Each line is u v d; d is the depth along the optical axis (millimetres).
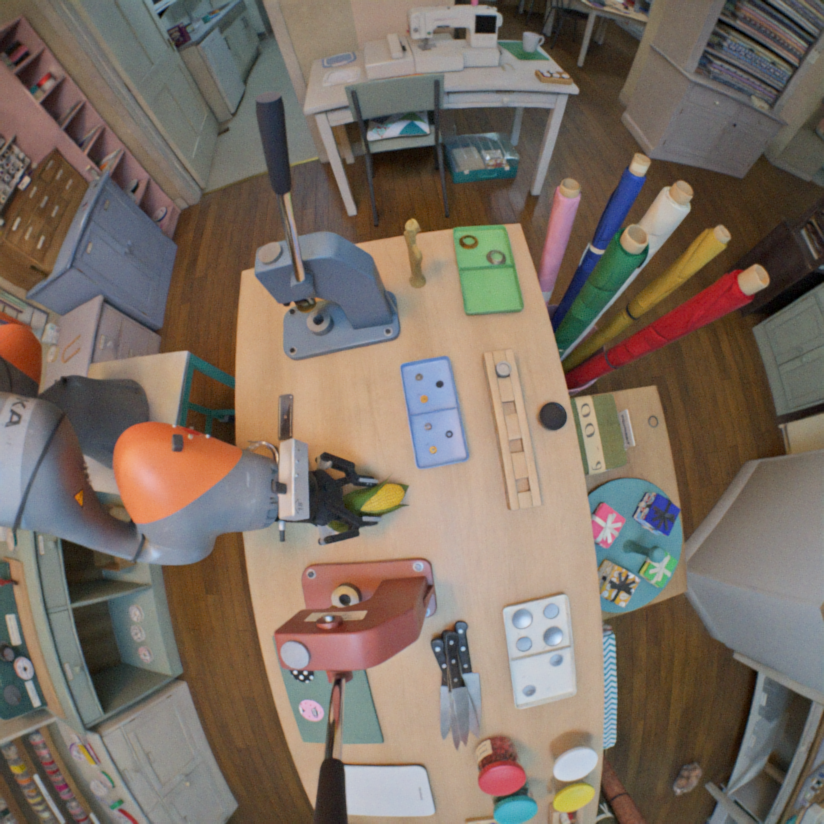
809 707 714
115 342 1331
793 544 746
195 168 1770
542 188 1774
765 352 1472
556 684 504
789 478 995
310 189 1852
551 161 1824
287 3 800
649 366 1532
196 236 1846
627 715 1190
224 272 1761
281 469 374
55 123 629
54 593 750
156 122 1267
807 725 484
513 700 506
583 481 580
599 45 2298
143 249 1516
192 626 1378
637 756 1116
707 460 1424
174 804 720
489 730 494
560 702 498
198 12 1627
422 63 1013
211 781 1058
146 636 1274
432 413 613
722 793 789
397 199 1792
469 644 534
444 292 663
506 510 578
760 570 814
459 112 1960
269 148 221
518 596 547
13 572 656
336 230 1767
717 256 1651
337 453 611
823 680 444
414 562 551
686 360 1529
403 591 466
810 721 480
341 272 456
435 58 992
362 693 511
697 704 1151
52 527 201
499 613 543
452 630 541
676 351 1540
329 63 1148
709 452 1430
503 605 545
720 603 1017
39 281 956
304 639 324
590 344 1032
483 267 659
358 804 444
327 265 435
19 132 499
